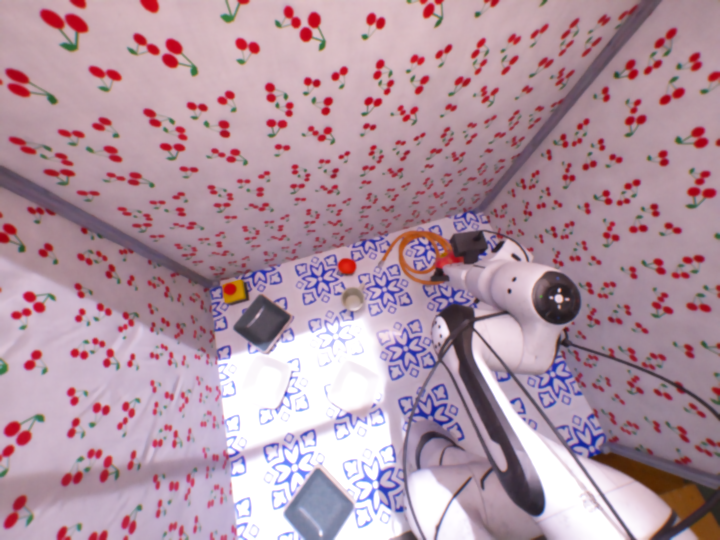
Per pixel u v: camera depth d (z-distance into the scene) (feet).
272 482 2.537
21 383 1.182
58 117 1.183
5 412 1.103
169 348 2.204
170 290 2.440
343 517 2.368
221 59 1.168
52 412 1.266
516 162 2.721
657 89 1.600
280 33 1.146
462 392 1.195
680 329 1.821
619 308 2.180
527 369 1.298
